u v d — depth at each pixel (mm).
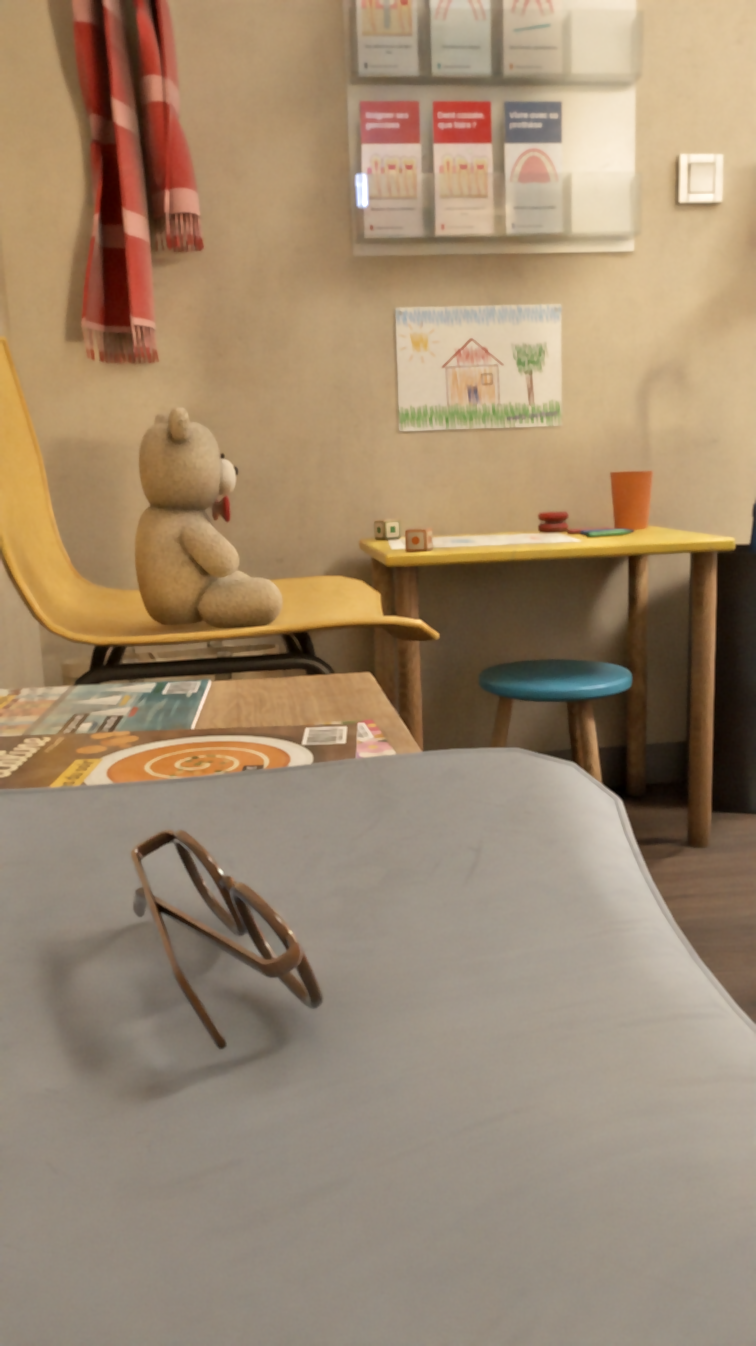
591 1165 271
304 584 1490
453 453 1945
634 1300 217
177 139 1719
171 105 1703
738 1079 315
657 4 1848
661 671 2071
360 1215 258
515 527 1984
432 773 565
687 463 2002
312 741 772
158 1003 386
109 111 1755
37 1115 320
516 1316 215
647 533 1803
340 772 571
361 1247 245
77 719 890
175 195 1732
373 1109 309
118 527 1895
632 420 1974
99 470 1874
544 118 1824
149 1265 246
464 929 424
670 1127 287
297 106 1806
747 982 1310
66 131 1769
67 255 1804
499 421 1943
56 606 1300
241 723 877
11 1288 241
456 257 1883
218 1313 226
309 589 1469
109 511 1888
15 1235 262
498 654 2024
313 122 1814
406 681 1647
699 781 1739
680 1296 217
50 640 1916
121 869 493
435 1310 220
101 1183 283
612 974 386
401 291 1882
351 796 547
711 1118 292
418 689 1655
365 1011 369
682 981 386
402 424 1922
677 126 1889
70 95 1760
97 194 1727
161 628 1303
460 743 2047
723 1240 235
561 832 510
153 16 1736
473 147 1818
